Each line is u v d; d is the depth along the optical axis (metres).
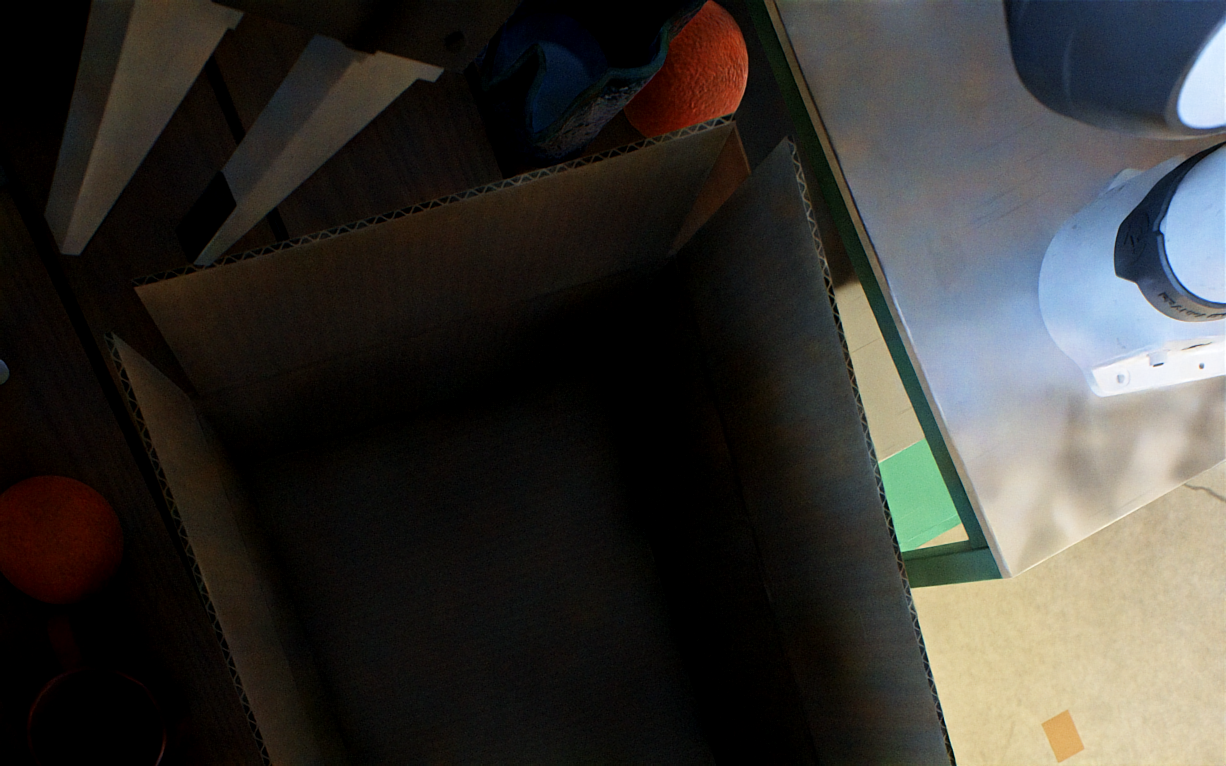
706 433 0.643
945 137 1.009
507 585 0.827
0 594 0.777
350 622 0.811
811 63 0.984
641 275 0.623
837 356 0.492
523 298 0.590
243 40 0.766
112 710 0.793
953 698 1.755
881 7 0.988
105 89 0.308
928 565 1.197
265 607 0.576
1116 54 0.229
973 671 1.755
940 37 0.999
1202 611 1.806
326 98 0.342
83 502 0.704
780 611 0.624
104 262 0.766
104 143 0.324
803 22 0.979
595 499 0.830
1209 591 1.804
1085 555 1.764
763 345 0.547
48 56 0.707
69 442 0.774
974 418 1.041
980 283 1.028
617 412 0.808
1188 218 0.878
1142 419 1.067
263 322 0.511
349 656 0.814
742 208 0.524
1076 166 1.031
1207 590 1.803
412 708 0.825
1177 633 1.803
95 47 0.304
